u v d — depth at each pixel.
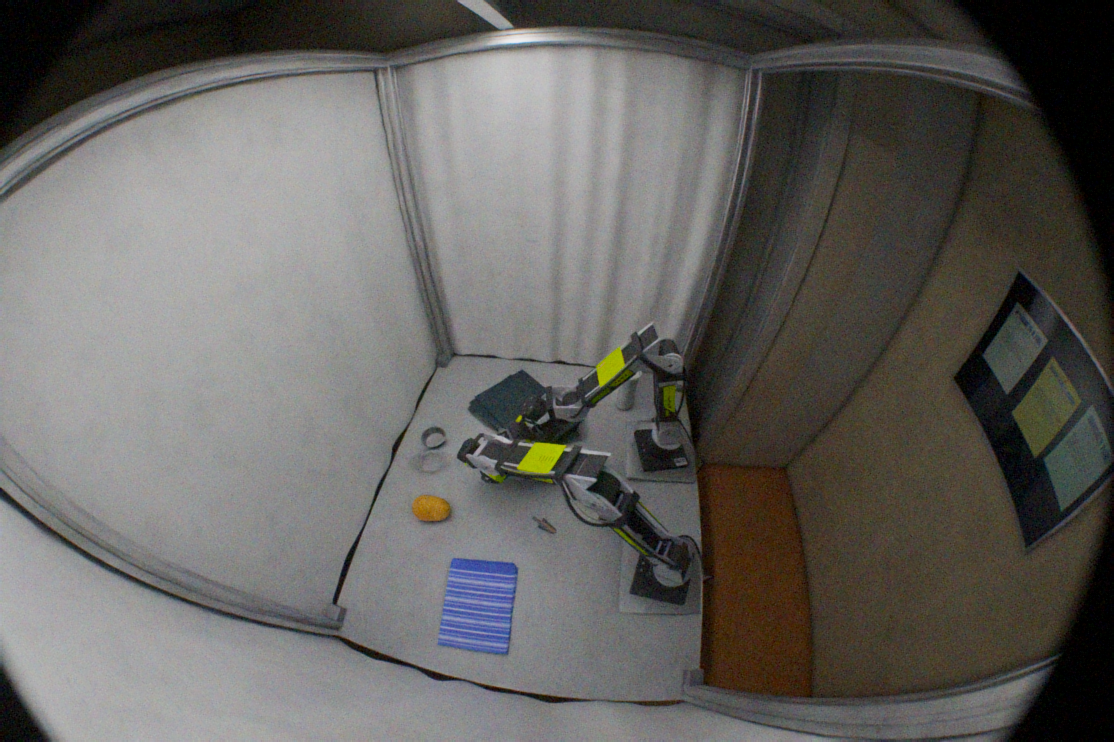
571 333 1.141
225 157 0.282
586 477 0.518
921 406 0.685
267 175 0.383
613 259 0.902
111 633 0.070
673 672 0.557
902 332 0.787
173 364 0.303
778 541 1.371
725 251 0.755
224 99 0.219
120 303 0.198
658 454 0.909
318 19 0.379
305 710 0.189
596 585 0.727
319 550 0.668
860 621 0.727
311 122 0.418
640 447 0.956
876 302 0.781
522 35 0.433
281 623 0.446
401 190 0.775
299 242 0.518
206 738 0.058
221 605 0.319
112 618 0.087
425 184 0.797
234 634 0.292
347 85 0.456
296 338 0.558
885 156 0.415
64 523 0.096
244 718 0.113
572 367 1.232
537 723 0.368
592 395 0.717
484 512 0.872
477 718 0.336
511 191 0.792
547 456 0.603
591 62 0.489
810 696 0.770
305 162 0.453
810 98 0.459
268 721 0.128
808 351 1.038
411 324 1.032
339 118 0.487
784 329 0.999
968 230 0.333
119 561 0.164
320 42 0.447
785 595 1.171
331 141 0.496
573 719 0.394
